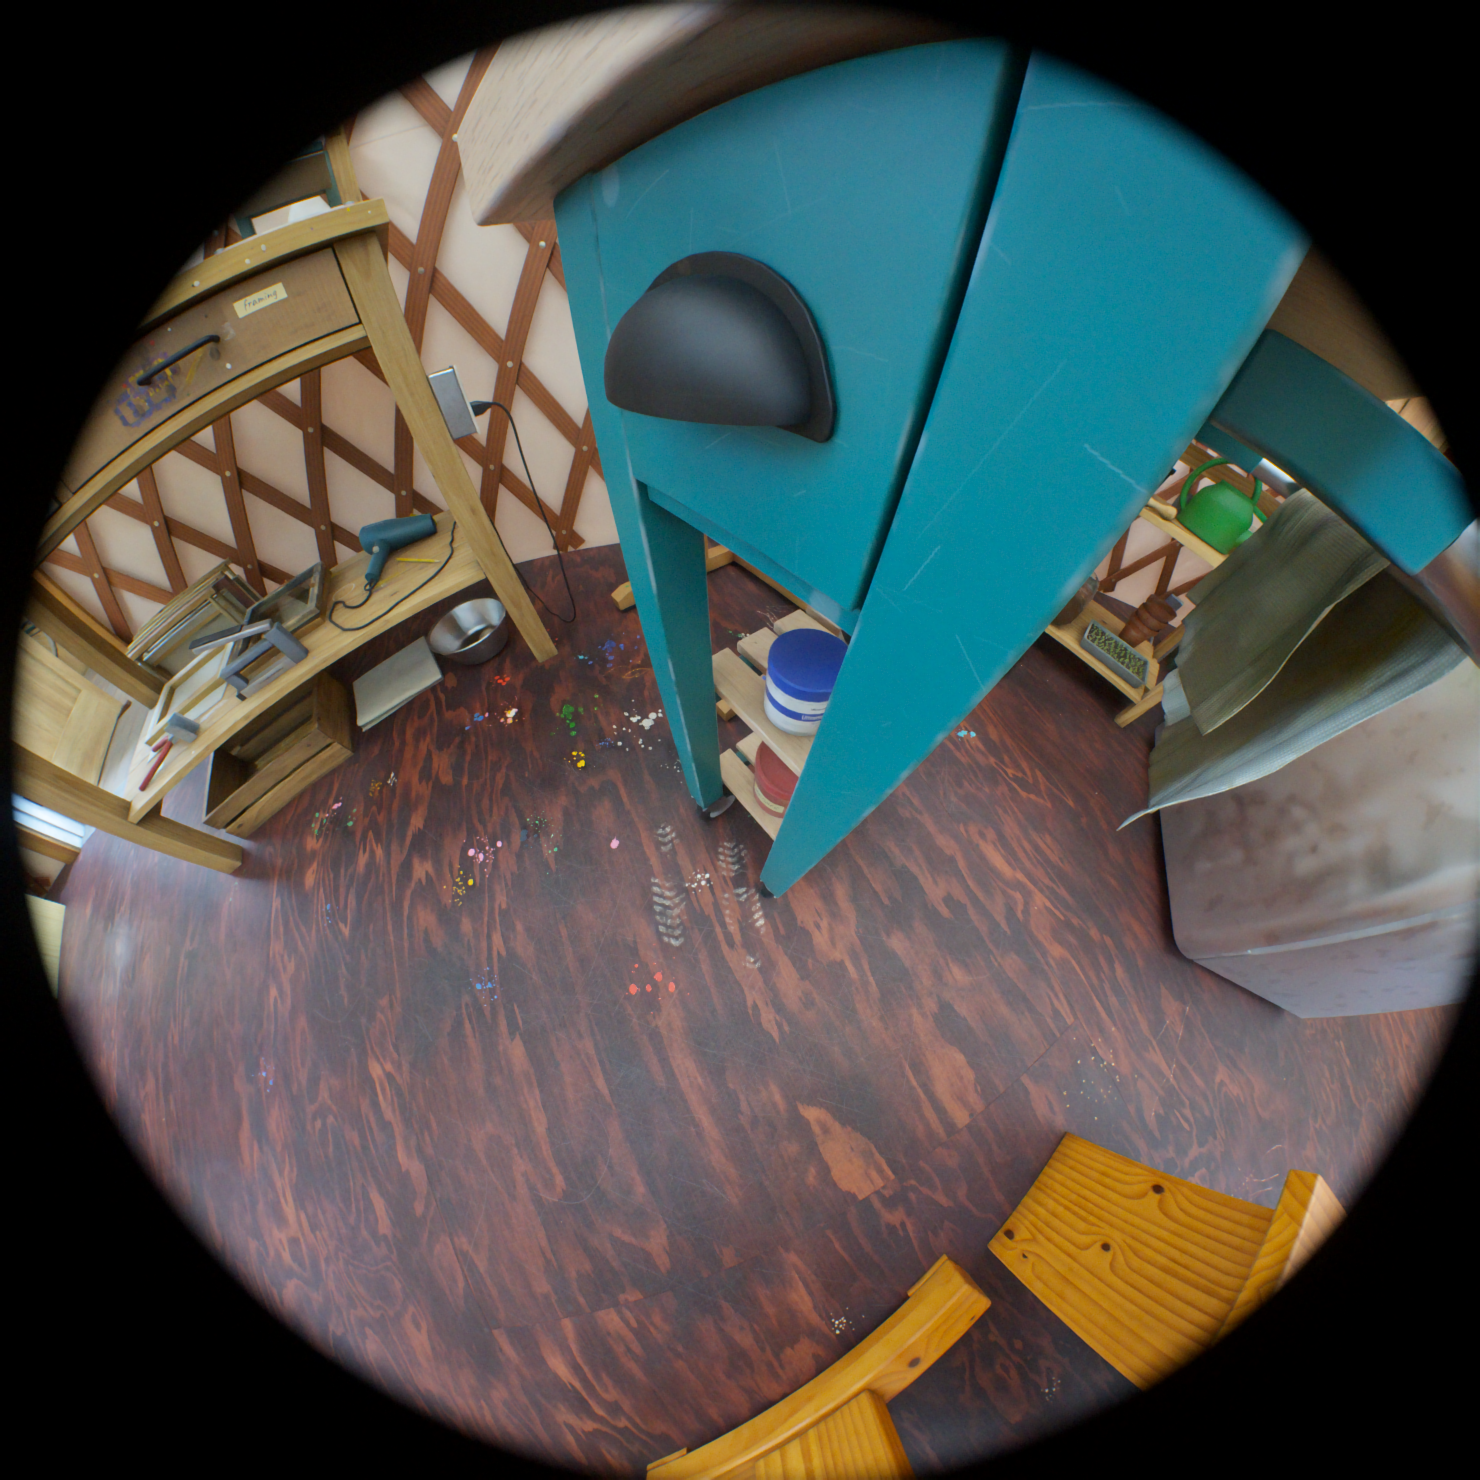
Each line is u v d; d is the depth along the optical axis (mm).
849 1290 294
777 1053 495
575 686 853
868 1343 228
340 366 464
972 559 66
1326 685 72
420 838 626
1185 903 551
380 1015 446
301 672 473
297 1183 241
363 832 615
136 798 291
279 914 491
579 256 81
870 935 599
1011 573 61
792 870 338
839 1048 502
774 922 605
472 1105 403
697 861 653
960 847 692
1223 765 110
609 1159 392
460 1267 252
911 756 116
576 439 872
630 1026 502
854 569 91
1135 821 737
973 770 791
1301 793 369
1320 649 79
